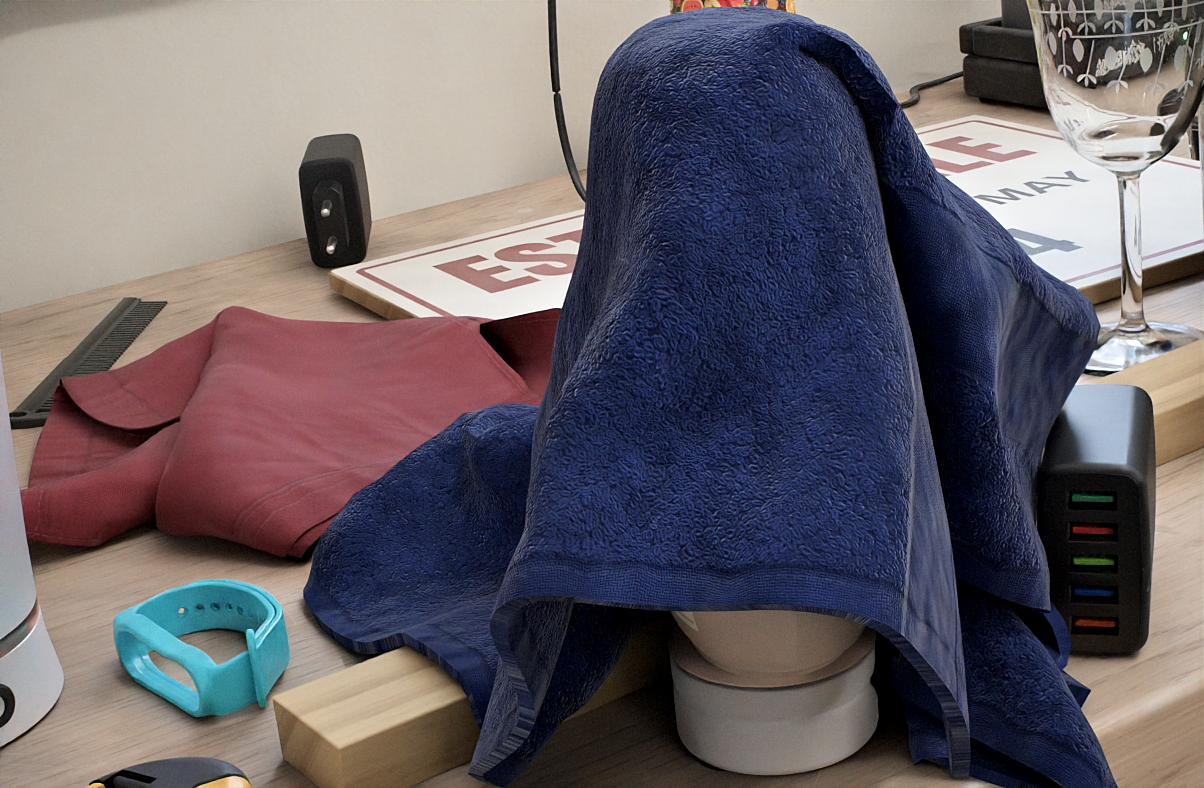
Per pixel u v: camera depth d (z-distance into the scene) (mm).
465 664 513
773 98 418
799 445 403
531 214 1066
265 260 1031
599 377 409
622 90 440
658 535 404
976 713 479
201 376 750
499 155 1146
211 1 1030
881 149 436
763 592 389
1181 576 573
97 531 671
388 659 533
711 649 469
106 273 1033
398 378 759
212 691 543
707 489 406
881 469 401
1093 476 514
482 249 955
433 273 924
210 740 539
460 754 511
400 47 1096
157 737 544
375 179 1106
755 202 411
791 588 388
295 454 680
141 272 1043
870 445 402
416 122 1112
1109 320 799
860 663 490
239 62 1046
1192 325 783
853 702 491
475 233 1039
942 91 1265
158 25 1018
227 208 1062
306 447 689
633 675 539
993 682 478
